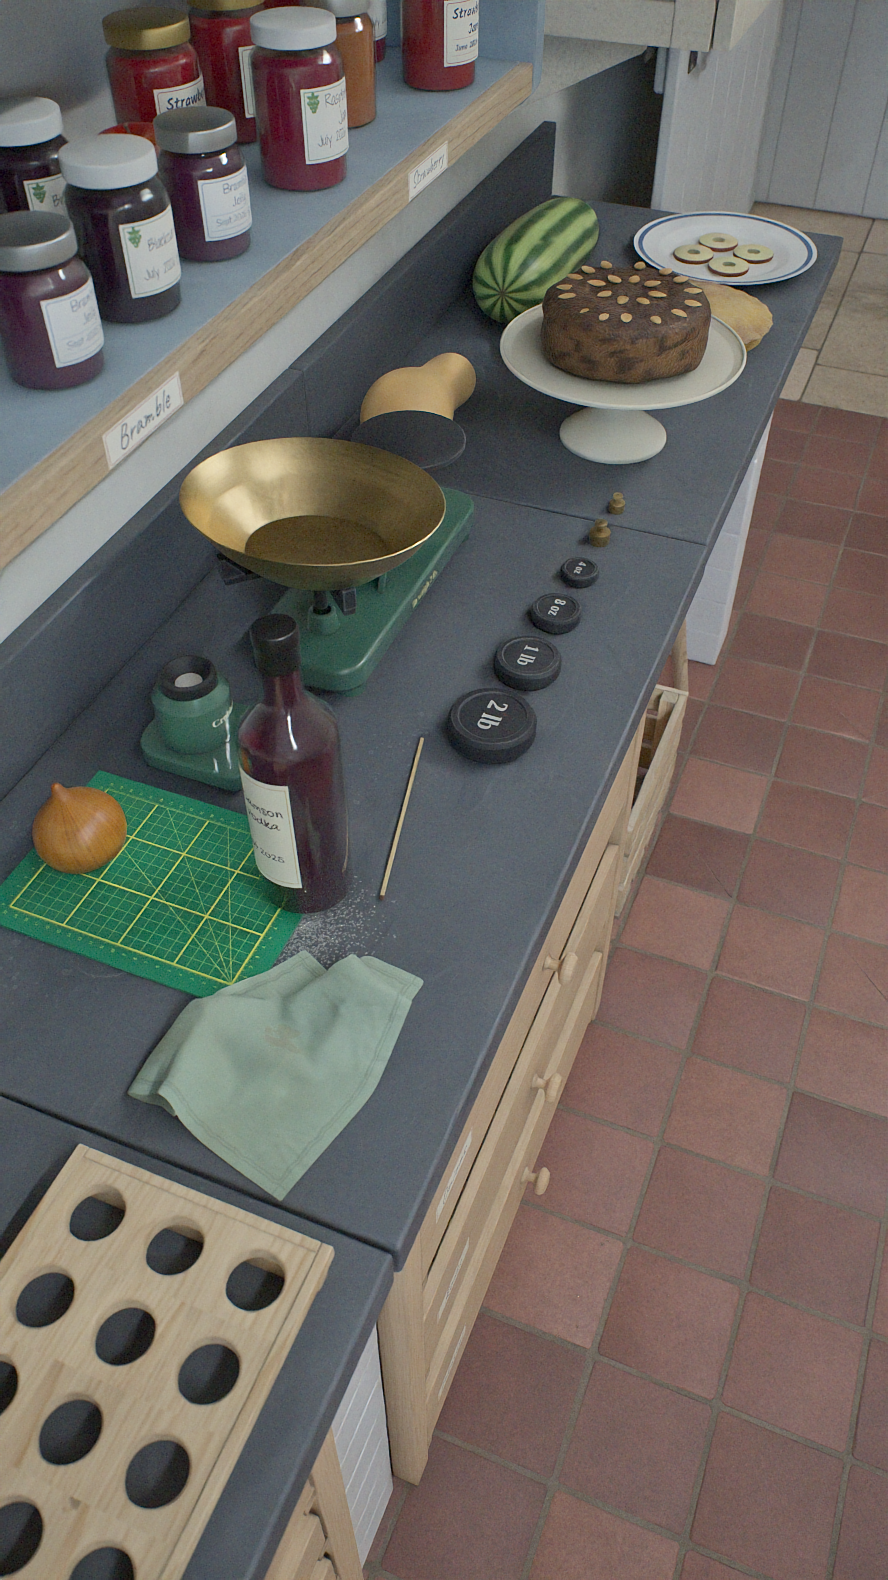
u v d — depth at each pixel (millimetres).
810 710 2320
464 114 1086
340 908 968
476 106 1101
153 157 748
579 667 1173
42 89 905
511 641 1168
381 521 1113
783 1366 1489
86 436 699
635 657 1183
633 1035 1820
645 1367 1489
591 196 2322
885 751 2241
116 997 910
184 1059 836
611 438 1426
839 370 3262
